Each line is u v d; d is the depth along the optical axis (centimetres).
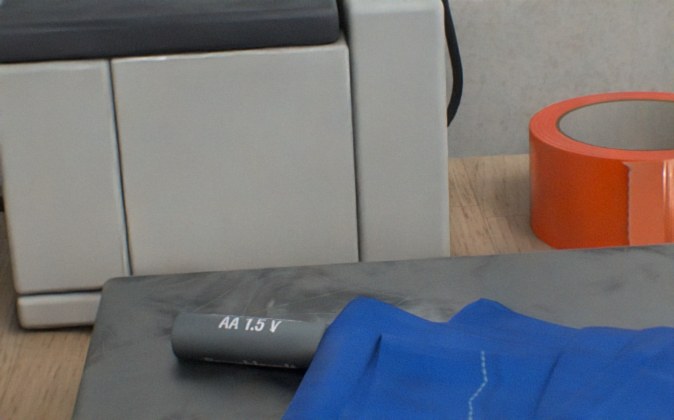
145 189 65.4
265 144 65.0
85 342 66.6
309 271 56.7
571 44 90.4
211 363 50.0
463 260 56.9
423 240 66.7
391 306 49.7
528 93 91.3
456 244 74.8
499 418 43.5
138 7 64.8
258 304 54.2
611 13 89.8
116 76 63.7
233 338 49.1
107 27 63.0
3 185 65.2
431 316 52.6
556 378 44.8
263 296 54.8
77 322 67.4
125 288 56.0
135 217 65.8
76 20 63.2
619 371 44.7
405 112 64.7
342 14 66.5
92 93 63.9
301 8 63.3
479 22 89.7
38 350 66.1
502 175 83.6
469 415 43.8
